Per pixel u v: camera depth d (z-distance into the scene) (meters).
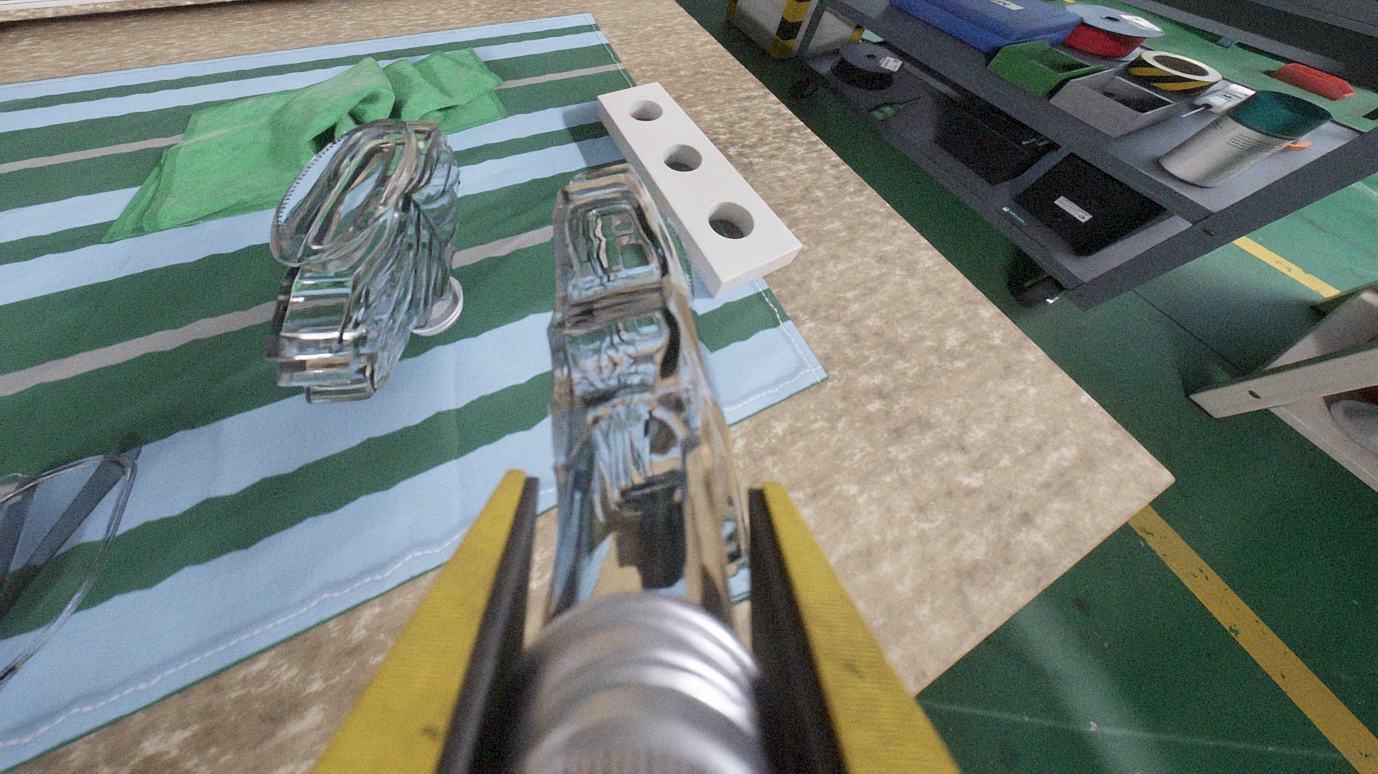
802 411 0.184
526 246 0.241
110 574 0.139
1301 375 0.632
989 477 0.168
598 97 0.321
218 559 0.142
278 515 0.151
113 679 0.123
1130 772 0.460
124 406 0.175
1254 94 0.612
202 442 0.166
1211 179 0.659
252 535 0.147
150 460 0.162
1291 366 0.648
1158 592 0.566
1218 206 0.642
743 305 0.219
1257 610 0.557
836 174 0.297
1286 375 0.645
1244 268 0.972
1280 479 0.668
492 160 0.293
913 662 0.132
